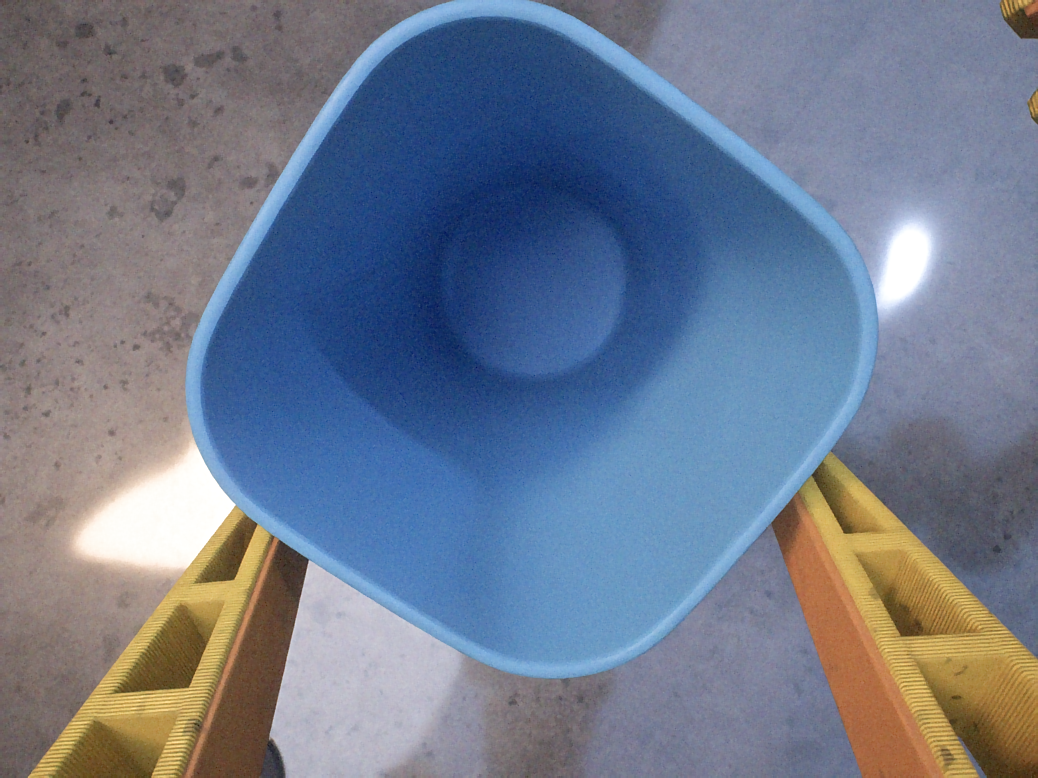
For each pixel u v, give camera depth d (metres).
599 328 0.173
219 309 0.075
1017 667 0.066
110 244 0.362
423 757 0.306
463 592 0.092
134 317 0.353
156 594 0.322
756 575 0.322
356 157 0.082
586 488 0.121
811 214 0.072
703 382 0.112
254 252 0.074
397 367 0.135
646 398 0.129
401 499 0.102
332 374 0.110
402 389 0.131
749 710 0.309
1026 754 0.067
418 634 0.317
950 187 0.365
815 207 0.071
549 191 0.164
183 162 0.372
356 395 0.115
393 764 0.306
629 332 0.161
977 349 0.345
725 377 0.105
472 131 0.108
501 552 0.105
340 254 0.100
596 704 0.310
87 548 0.327
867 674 0.070
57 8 0.394
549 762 0.305
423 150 0.102
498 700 0.311
